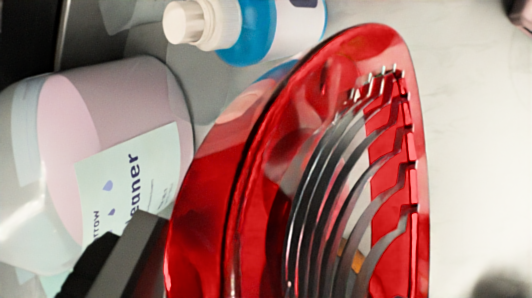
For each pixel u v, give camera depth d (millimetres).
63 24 349
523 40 212
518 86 220
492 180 245
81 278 57
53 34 375
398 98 105
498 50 223
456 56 241
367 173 107
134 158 333
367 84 94
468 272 270
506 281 252
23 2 308
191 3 175
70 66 387
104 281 53
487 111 237
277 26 215
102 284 52
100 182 301
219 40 190
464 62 239
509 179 237
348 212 105
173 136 377
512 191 237
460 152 255
